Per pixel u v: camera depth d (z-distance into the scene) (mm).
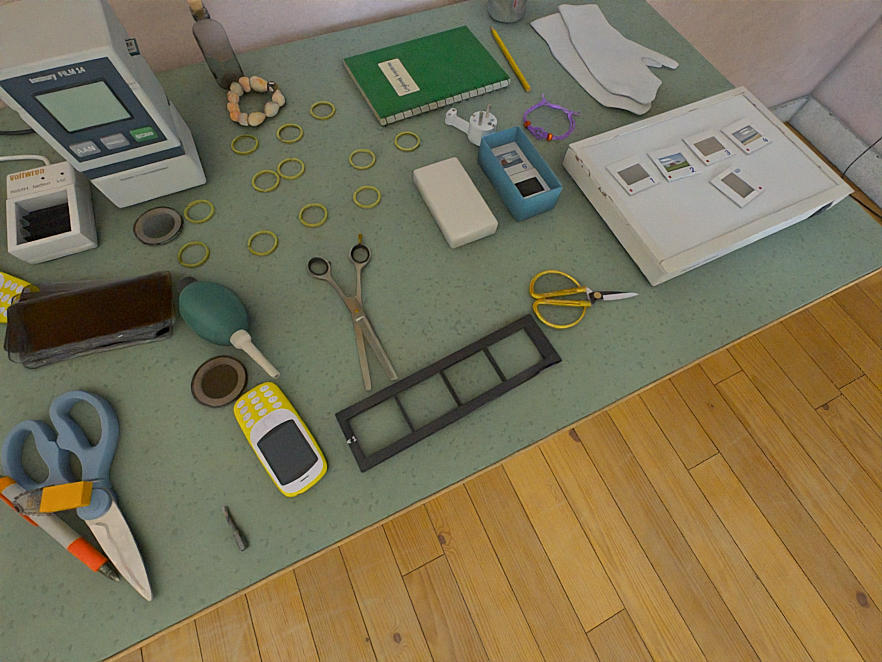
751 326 454
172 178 464
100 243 455
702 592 1000
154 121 404
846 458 1147
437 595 970
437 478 376
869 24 1340
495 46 624
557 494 1072
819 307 1338
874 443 1168
